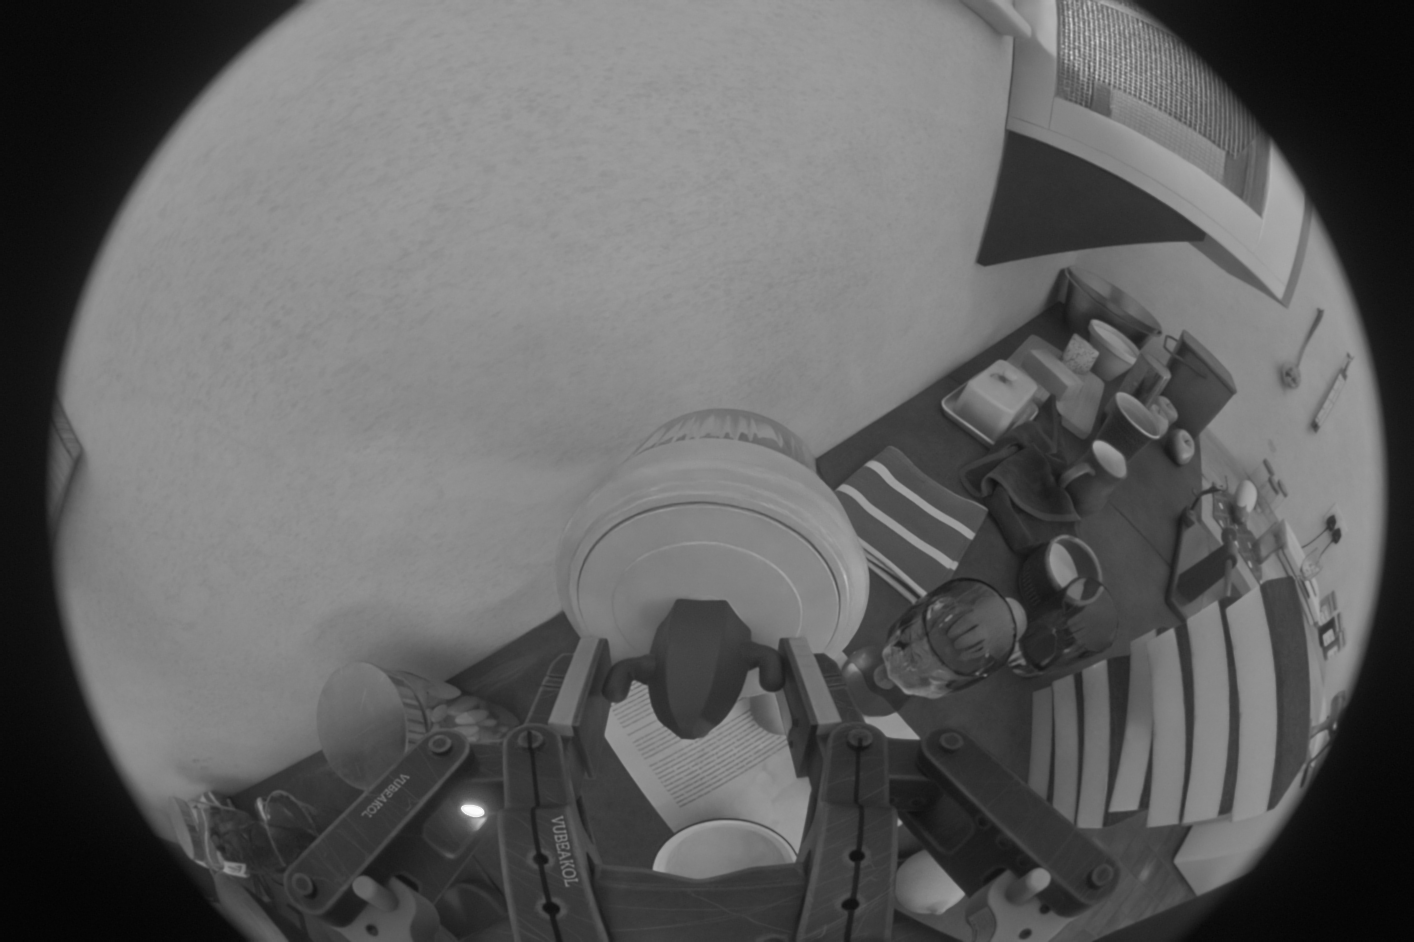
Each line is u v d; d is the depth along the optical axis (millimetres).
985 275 444
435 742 57
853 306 321
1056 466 444
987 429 489
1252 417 427
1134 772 126
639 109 119
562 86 93
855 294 311
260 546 128
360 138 62
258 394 96
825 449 488
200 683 101
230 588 117
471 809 56
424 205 102
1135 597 336
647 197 159
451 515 217
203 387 69
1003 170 279
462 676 320
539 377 199
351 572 185
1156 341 668
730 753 288
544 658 338
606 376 227
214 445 85
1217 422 564
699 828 191
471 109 82
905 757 67
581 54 83
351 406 136
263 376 94
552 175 126
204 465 83
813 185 204
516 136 103
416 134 76
